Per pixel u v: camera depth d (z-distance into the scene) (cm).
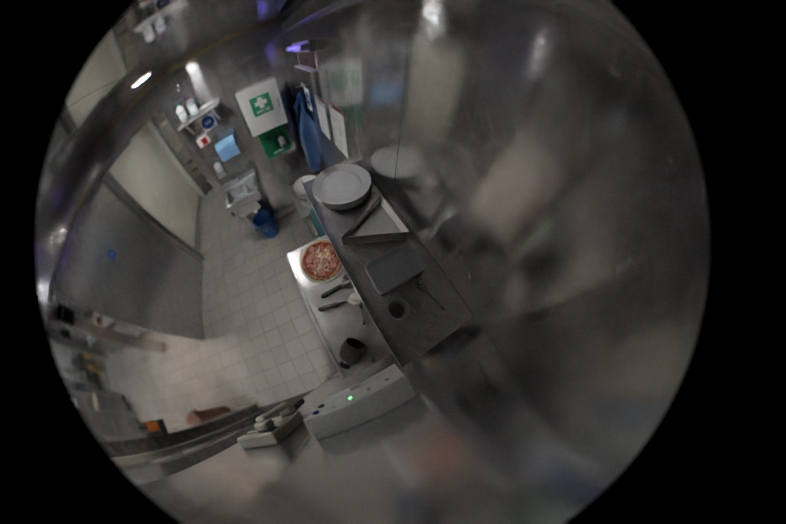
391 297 60.4
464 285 55.0
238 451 21.6
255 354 164.3
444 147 37.4
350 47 41.5
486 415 13.8
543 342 18.5
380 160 68.5
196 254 203.1
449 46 19.9
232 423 86.3
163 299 118.2
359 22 30.3
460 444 11.4
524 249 29.4
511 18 8.2
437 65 25.0
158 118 120.5
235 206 159.3
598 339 8.7
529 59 11.3
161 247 132.8
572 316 16.7
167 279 133.1
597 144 9.8
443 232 54.1
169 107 65.1
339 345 97.6
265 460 17.9
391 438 19.3
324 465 15.6
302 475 12.9
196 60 54.8
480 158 30.3
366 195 76.6
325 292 110.9
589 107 8.3
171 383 119.4
